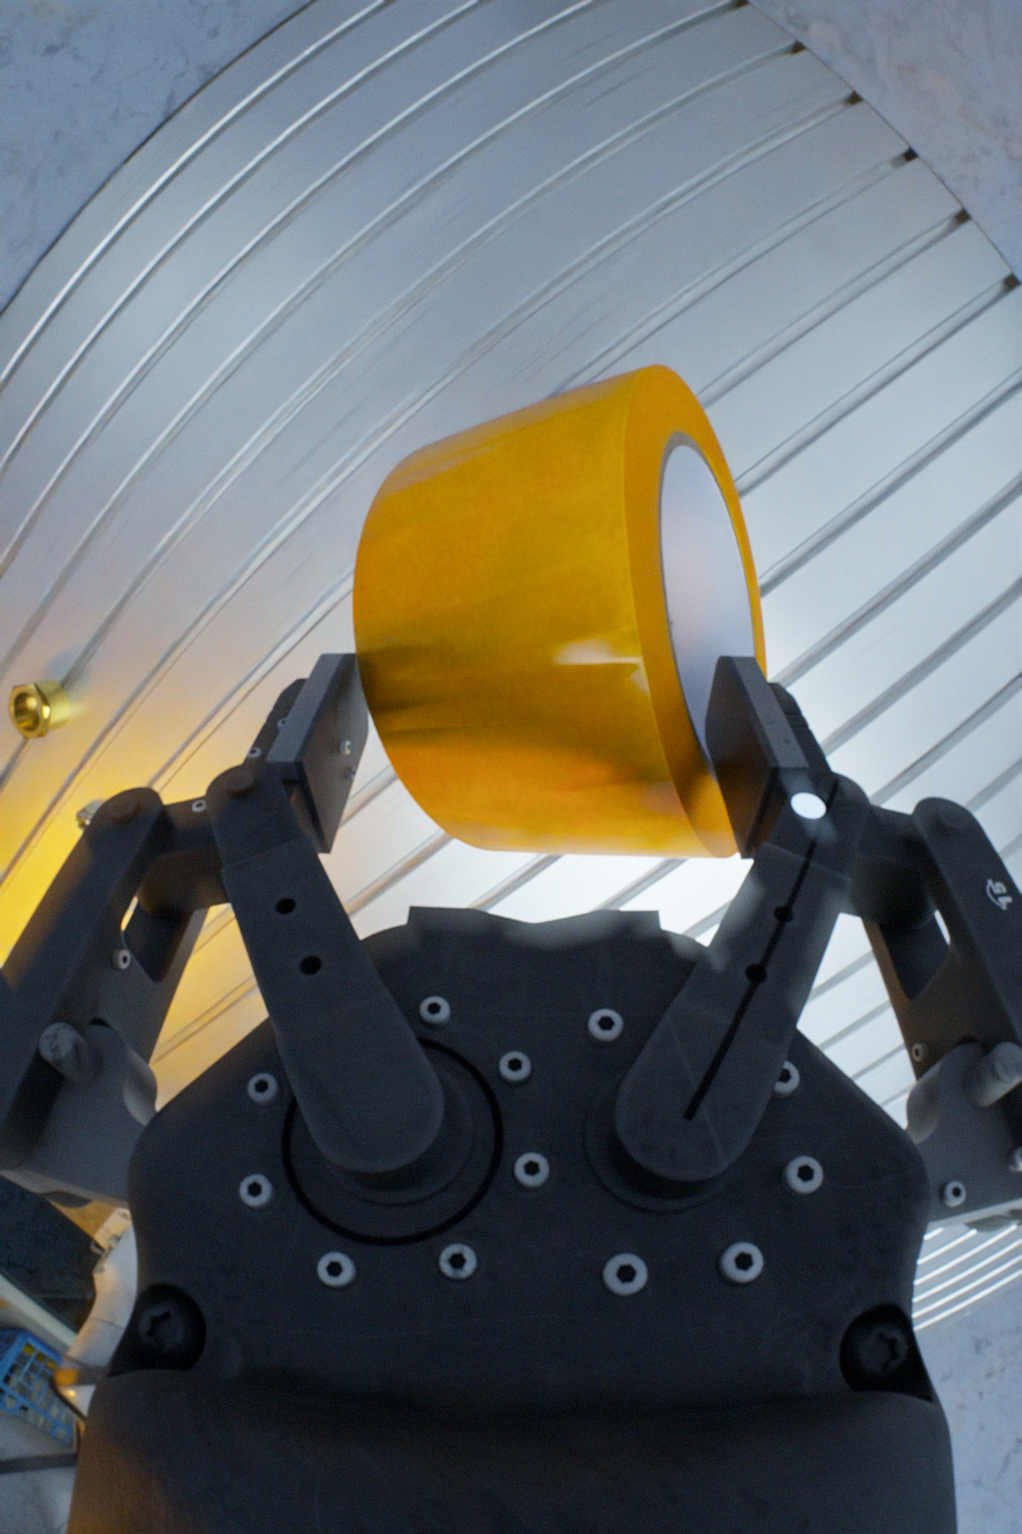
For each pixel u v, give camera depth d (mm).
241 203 294
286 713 116
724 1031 54
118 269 310
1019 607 320
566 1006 66
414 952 71
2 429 346
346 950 65
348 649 370
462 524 112
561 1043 62
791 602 337
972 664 334
